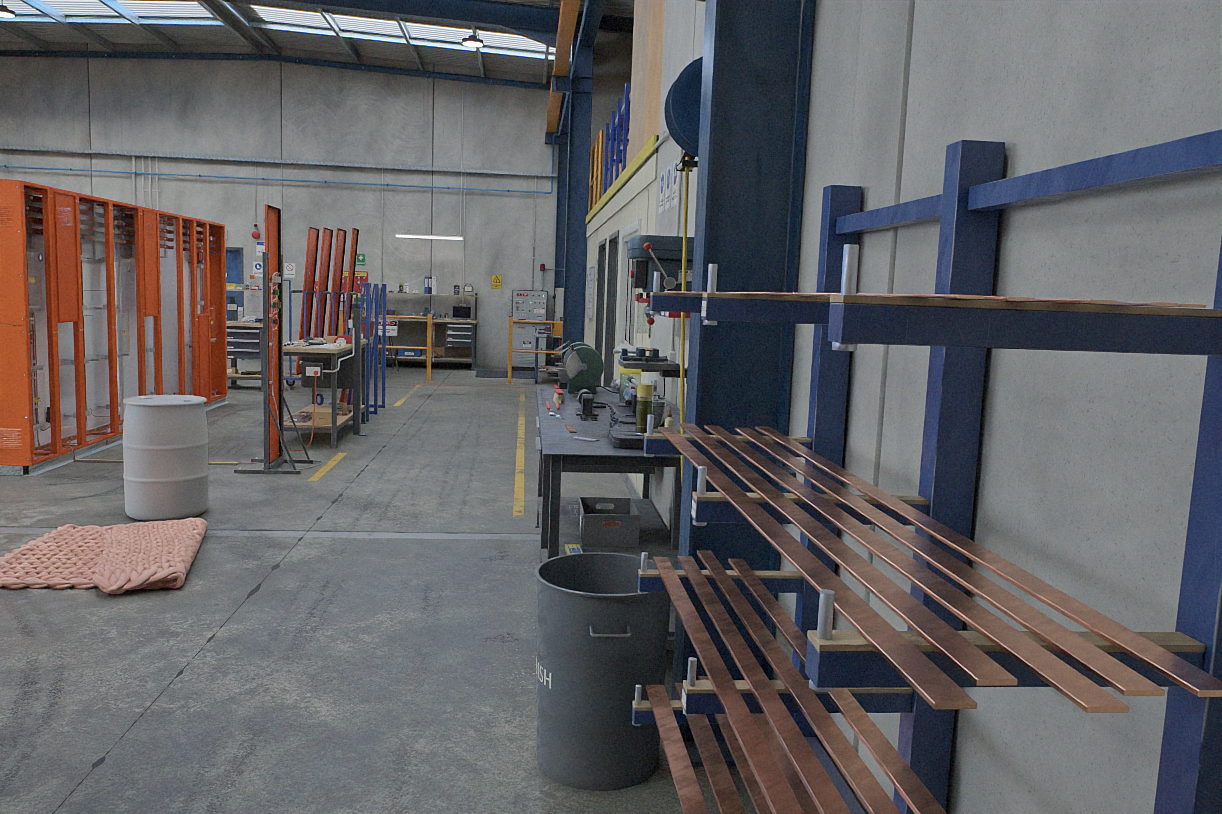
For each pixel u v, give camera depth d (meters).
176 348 9.545
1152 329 0.927
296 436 8.762
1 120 15.896
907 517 1.487
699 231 2.811
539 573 2.878
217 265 10.783
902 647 0.921
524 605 4.314
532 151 16.772
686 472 2.921
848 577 2.289
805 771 1.361
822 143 2.585
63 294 7.015
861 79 2.293
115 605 4.109
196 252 9.822
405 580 4.612
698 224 2.831
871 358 2.177
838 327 0.906
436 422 10.013
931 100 1.889
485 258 16.936
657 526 5.094
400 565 4.856
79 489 6.281
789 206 2.823
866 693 1.686
